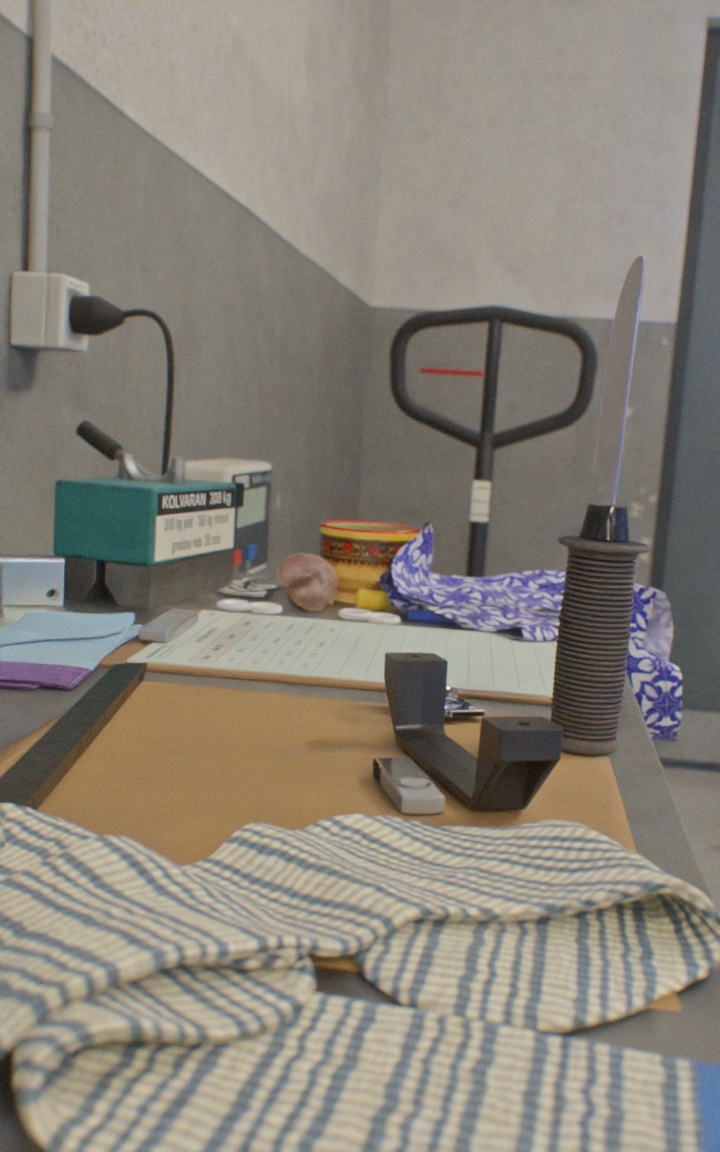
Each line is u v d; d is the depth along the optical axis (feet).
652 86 11.032
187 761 1.770
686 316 11.560
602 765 1.906
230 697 2.201
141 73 4.852
